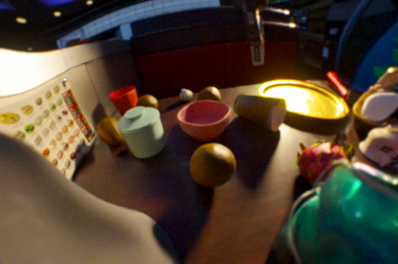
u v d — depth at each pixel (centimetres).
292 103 45.5
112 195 26.1
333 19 179.5
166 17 87.3
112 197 25.7
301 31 278.8
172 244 17.6
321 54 246.1
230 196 23.3
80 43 39.6
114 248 8.9
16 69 16.9
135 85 94.6
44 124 23.3
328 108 40.4
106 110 55.2
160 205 23.6
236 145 33.1
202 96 43.4
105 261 7.1
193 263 16.0
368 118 24.3
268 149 30.5
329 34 197.7
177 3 398.0
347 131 30.3
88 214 8.7
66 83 31.3
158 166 31.1
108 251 8.1
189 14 87.8
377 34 101.5
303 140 30.9
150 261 11.6
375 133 20.6
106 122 36.5
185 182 26.9
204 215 21.3
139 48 91.0
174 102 58.2
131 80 88.0
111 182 28.8
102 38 433.5
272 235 17.1
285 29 88.9
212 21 92.3
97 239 7.8
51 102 25.7
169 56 94.6
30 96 19.8
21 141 5.2
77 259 5.2
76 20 315.8
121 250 9.4
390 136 18.6
